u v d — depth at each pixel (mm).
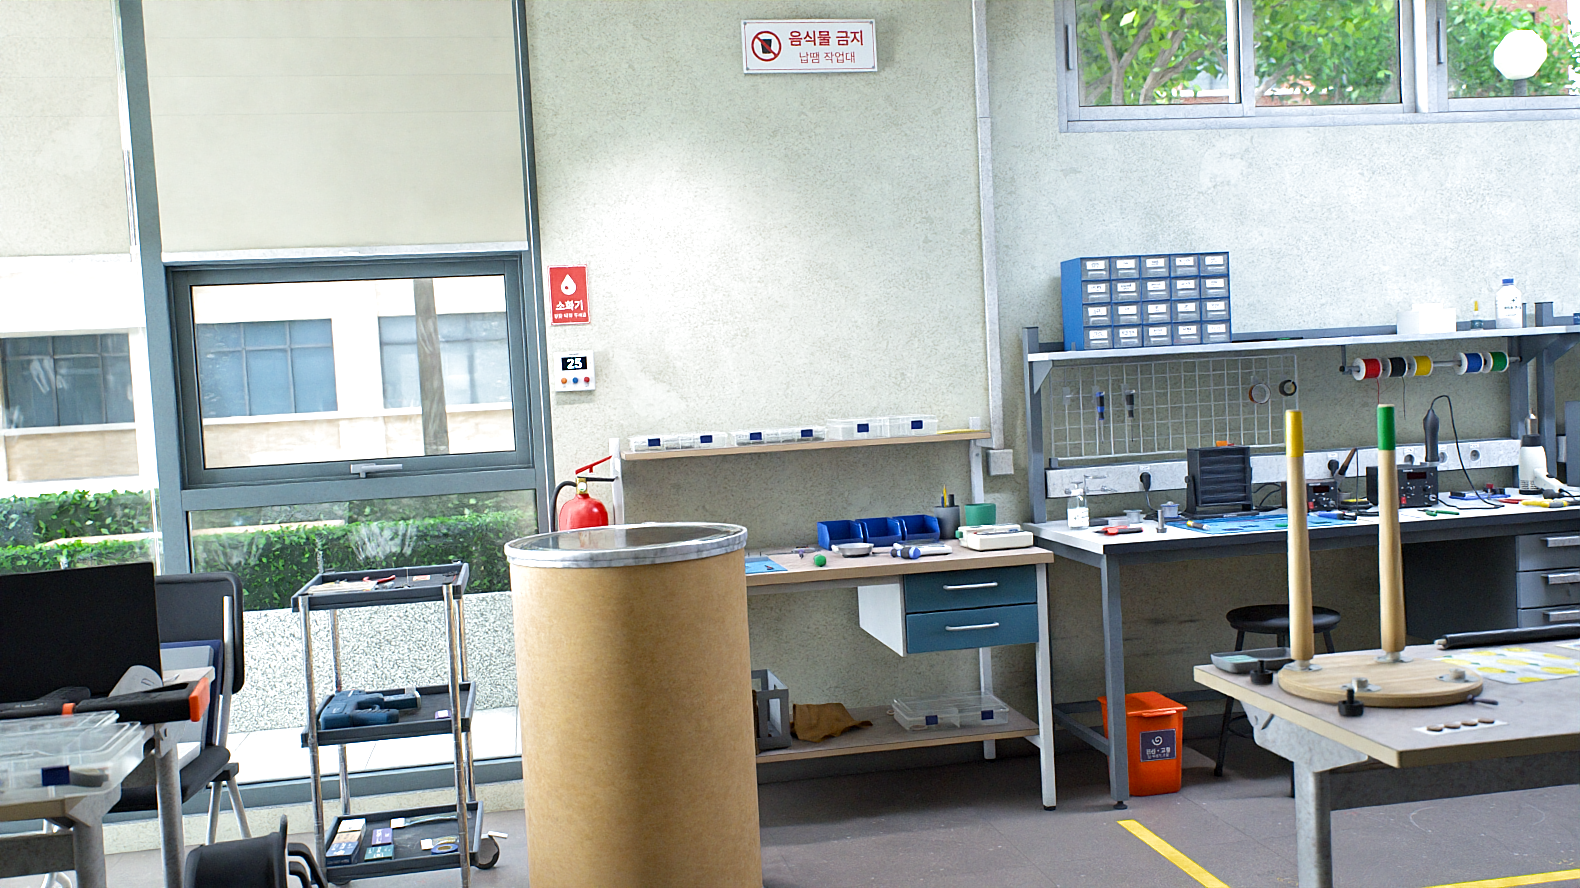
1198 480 4401
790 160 4415
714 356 4397
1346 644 4837
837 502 4489
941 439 4304
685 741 3205
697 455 4169
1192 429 4700
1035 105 4553
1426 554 4659
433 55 4189
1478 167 4850
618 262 4331
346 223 4162
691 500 4403
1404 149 4797
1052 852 3711
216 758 3296
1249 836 3761
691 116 4353
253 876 2604
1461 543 4481
